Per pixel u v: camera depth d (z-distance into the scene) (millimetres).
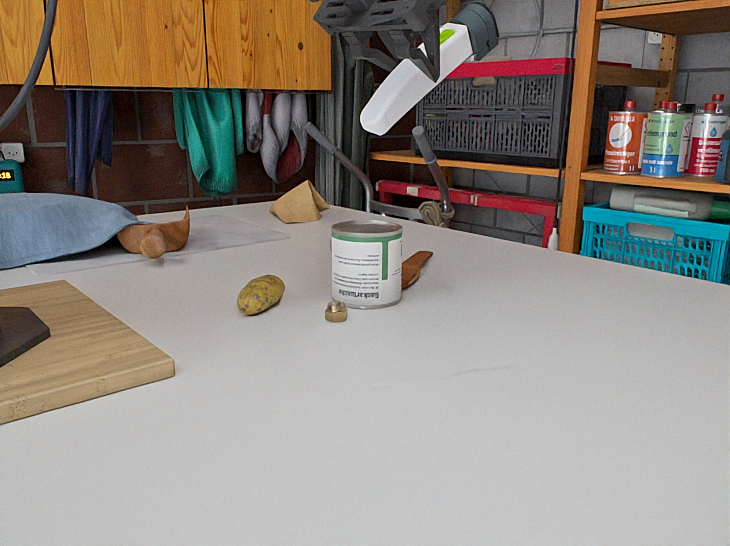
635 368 597
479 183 2511
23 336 594
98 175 2009
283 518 378
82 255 1012
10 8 1520
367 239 741
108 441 463
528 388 553
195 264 975
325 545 355
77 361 560
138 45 1684
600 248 1606
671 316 746
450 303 790
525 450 454
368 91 2066
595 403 526
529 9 2210
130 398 530
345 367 595
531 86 1700
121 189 2054
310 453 448
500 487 410
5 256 939
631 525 373
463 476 421
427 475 422
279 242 1134
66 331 634
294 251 1065
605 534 365
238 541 358
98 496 398
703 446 460
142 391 543
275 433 475
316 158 2219
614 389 552
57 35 1583
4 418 485
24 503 390
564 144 1699
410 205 2661
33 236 960
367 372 585
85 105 1709
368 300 762
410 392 544
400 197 2625
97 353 578
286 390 547
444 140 1955
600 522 376
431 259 1015
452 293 832
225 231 1209
